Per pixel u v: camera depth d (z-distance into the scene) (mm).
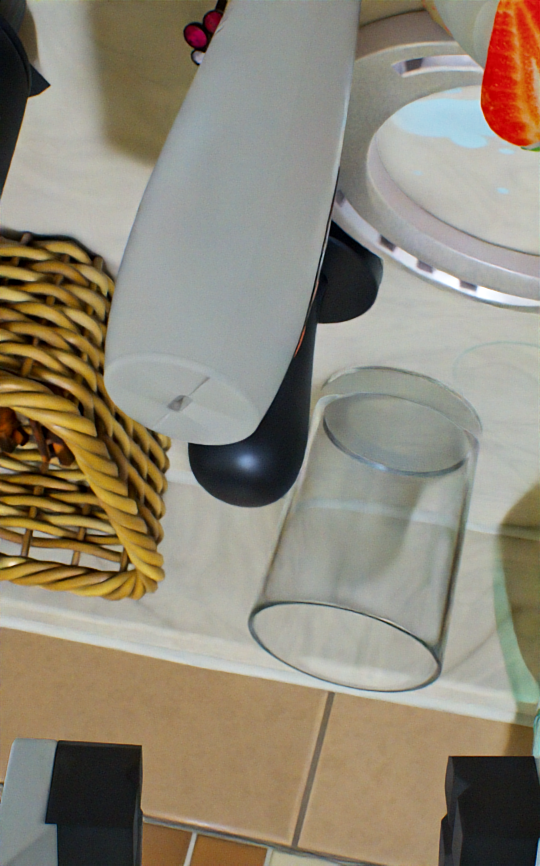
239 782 762
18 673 801
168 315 393
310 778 760
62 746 207
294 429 598
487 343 661
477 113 554
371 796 750
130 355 395
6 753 784
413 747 757
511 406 693
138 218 414
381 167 585
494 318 646
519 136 430
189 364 391
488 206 592
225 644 773
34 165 639
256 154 410
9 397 623
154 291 397
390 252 610
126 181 633
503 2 422
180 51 566
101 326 667
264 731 770
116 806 198
